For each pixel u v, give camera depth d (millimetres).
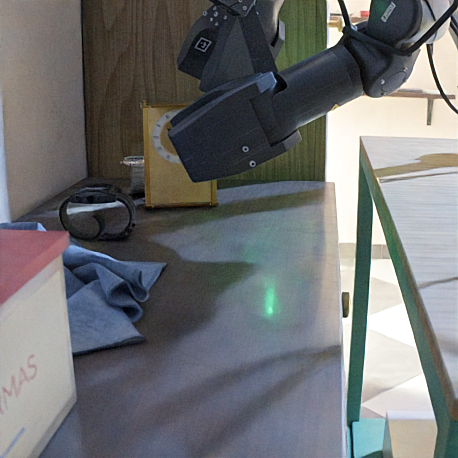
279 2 835
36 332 350
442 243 673
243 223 815
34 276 348
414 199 858
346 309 790
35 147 925
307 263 671
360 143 1378
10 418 317
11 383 319
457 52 2910
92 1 1059
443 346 445
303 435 377
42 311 358
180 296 588
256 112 713
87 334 499
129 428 385
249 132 712
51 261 361
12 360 321
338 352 480
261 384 437
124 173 1131
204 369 458
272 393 425
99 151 1127
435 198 863
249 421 393
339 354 477
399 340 2344
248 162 722
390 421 1379
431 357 474
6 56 815
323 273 642
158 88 1085
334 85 722
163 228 797
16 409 324
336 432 379
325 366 459
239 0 707
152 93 1088
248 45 749
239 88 706
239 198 940
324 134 1071
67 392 396
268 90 711
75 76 1065
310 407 407
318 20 1024
